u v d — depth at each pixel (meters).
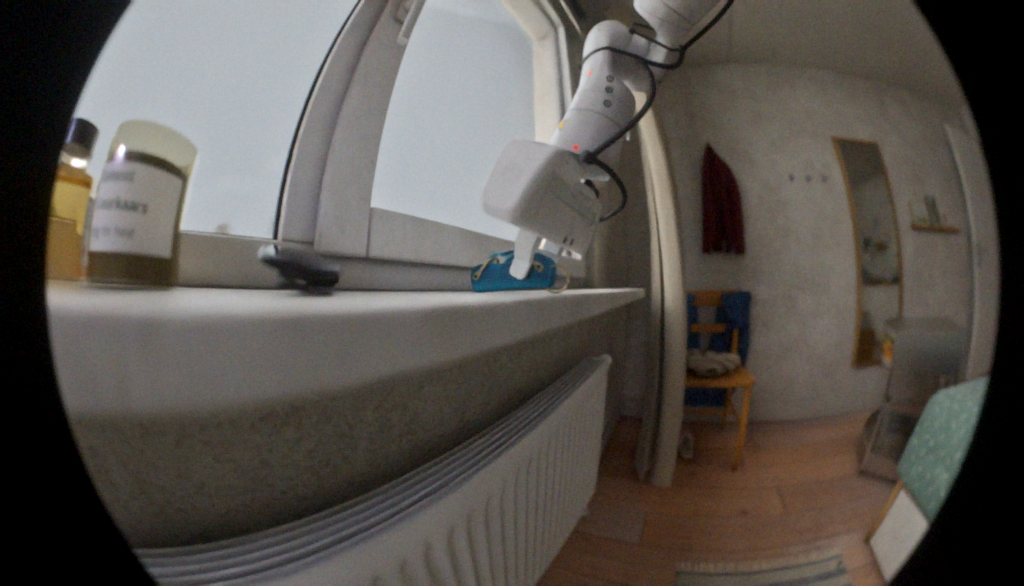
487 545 0.223
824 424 0.728
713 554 0.377
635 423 1.413
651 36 1.148
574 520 0.534
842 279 0.831
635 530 0.595
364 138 0.253
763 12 0.601
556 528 0.430
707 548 0.412
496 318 0.141
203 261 0.123
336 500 0.172
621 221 1.521
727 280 1.277
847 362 0.758
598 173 0.292
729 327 1.146
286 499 0.127
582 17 0.990
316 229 0.222
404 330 0.091
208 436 0.084
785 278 1.072
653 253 0.971
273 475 0.126
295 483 0.142
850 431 0.532
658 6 0.152
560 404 0.424
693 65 1.304
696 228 1.384
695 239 1.387
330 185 0.224
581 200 0.277
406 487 0.199
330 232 0.229
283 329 0.054
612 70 0.219
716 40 0.998
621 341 1.461
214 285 0.133
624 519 0.661
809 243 0.978
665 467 0.764
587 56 0.232
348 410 0.213
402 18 0.252
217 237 0.135
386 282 0.313
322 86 0.208
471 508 0.211
